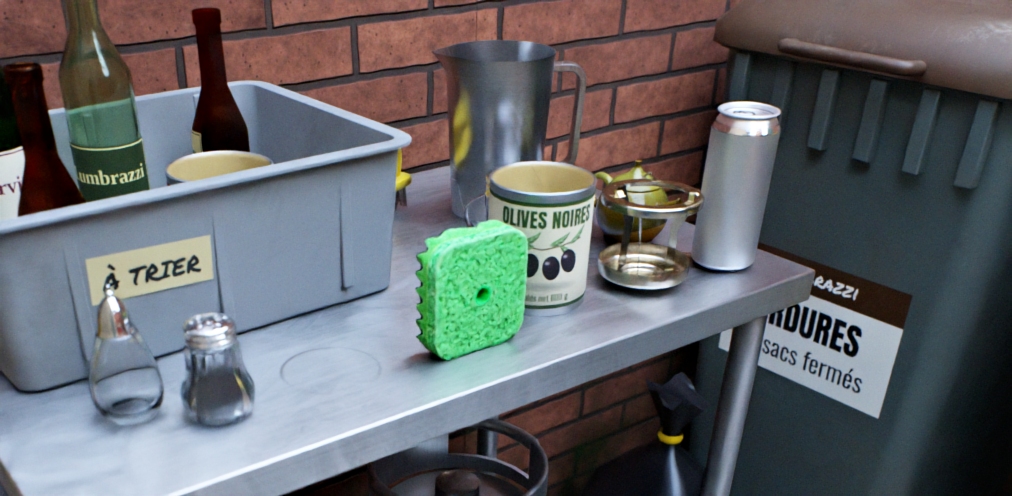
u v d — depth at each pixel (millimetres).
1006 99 1153
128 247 802
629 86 1501
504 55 1156
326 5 1166
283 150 1093
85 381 841
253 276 889
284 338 908
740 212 988
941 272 1308
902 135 1280
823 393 1533
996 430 1624
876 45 1250
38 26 1002
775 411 1624
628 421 1908
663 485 1566
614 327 924
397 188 1174
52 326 797
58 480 716
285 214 876
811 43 1277
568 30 1386
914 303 1355
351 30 1199
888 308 1389
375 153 887
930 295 1333
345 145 992
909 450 1468
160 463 734
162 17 1067
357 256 949
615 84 1483
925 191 1284
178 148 1090
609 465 1677
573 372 889
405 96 1285
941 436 1479
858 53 1228
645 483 1586
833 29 1295
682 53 1532
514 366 860
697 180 1692
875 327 1417
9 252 746
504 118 1084
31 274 765
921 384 1400
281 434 768
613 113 1508
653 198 1071
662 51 1506
